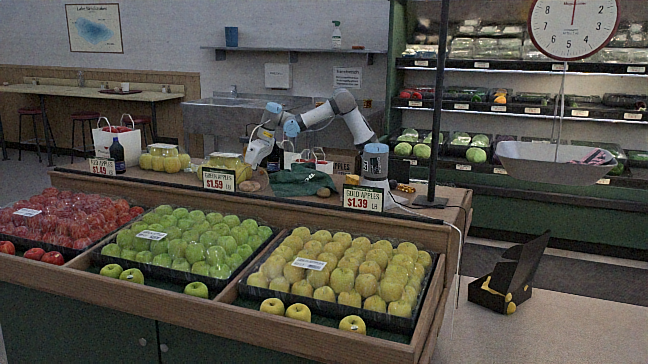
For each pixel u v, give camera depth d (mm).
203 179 2011
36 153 6768
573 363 2509
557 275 3433
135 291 1558
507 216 3876
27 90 5873
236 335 1462
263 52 5261
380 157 1824
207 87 5619
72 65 6253
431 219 1701
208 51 5497
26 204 2051
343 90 1846
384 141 4277
